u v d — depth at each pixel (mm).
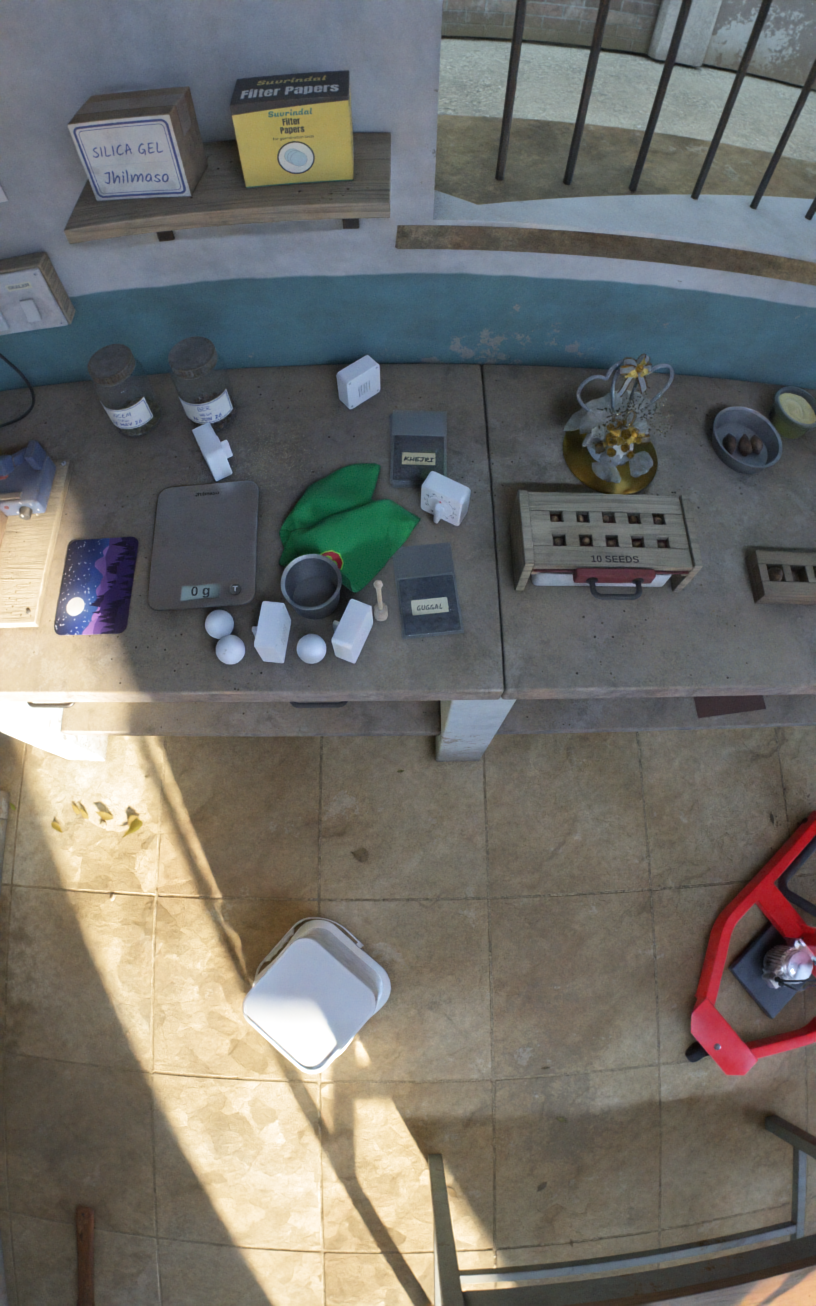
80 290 932
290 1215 1389
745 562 1023
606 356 1120
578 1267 1215
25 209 772
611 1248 1361
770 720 1528
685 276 935
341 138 626
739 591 1006
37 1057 1493
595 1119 1477
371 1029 1550
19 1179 1377
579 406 1115
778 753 1787
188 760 1760
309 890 1658
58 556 1009
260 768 1757
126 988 1563
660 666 964
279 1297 1311
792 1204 1265
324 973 1328
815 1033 1460
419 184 800
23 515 984
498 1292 854
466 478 1061
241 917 1632
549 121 963
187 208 666
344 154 646
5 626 961
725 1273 820
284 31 586
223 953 1602
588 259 918
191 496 1025
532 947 1619
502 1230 1383
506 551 1020
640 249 889
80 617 974
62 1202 1365
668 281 947
